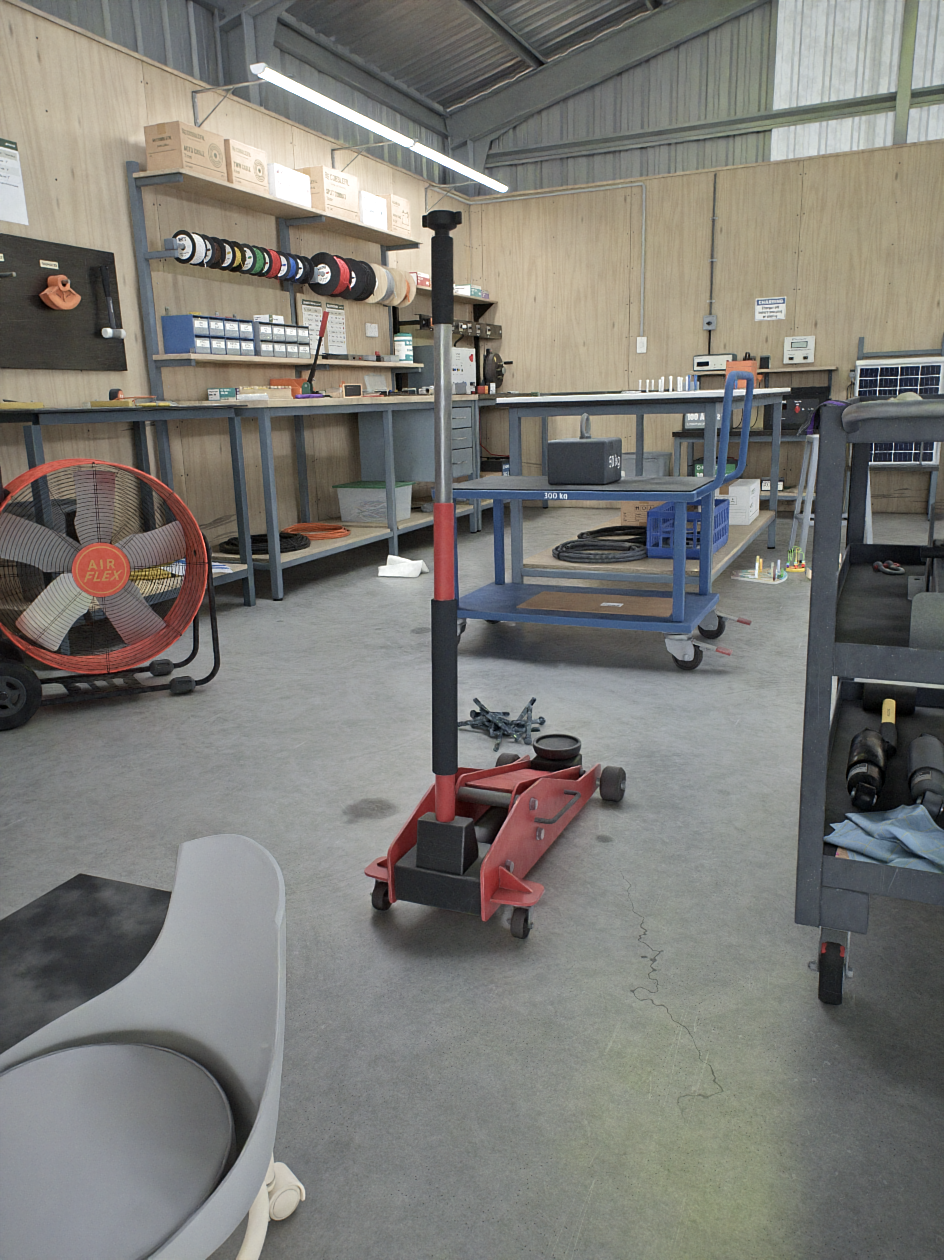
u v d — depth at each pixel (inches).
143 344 180.91
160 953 45.56
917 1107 50.63
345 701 119.94
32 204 157.02
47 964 65.13
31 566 143.99
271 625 161.84
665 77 286.10
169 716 116.22
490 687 123.97
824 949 57.99
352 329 242.80
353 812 87.69
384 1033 57.27
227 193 186.85
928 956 63.64
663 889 72.71
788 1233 43.41
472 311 313.99
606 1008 58.98
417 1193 45.94
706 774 94.08
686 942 65.73
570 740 89.97
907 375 258.50
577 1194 45.63
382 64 270.57
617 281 294.21
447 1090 52.49
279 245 217.31
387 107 277.90
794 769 94.78
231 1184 34.98
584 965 63.40
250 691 125.26
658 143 288.08
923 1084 52.24
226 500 205.77
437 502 63.00
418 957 64.81
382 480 246.33
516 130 306.04
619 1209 44.77
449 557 63.47
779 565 192.28
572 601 141.63
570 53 288.35
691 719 109.84
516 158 307.52
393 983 62.05
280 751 103.49
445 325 61.06
